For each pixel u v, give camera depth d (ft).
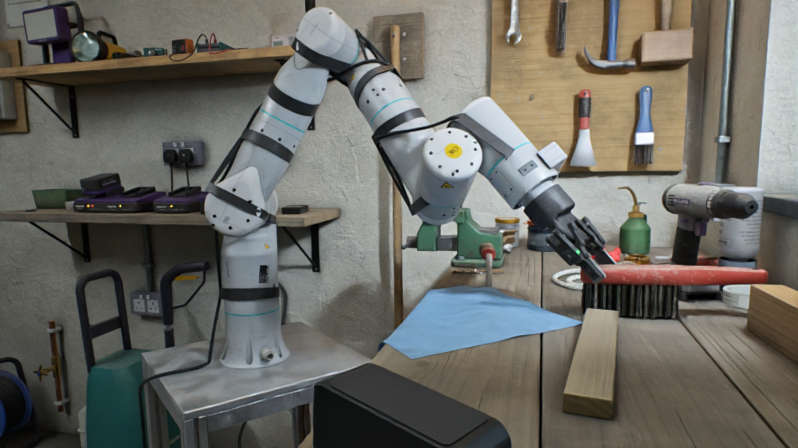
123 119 6.724
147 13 6.434
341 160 6.036
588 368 2.006
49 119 7.025
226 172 3.765
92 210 6.018
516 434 1.675
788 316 2.268
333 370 3.878
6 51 7.009
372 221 6.036
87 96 6.820
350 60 3.642
